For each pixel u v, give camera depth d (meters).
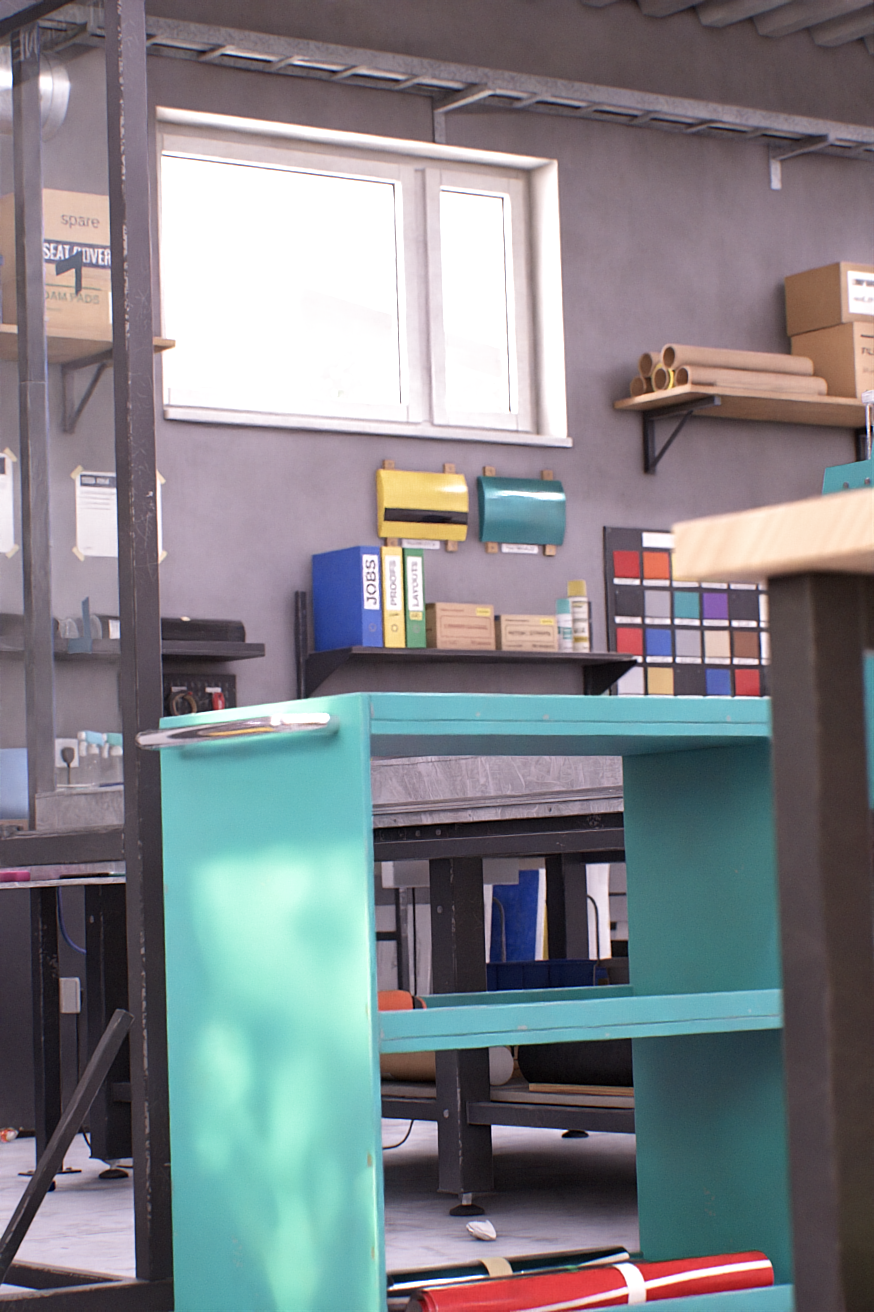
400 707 3.413
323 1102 3.427
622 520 11.054
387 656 10.193
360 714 3.384
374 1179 3.346
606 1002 3.541
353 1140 3.379
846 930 1.975
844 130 11.442
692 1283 3.682
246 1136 3.552
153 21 9.791
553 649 10.496
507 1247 5.670
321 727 3.401
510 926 10.196
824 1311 1.959
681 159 11.345
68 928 8.944
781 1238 3.850
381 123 10.596
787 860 1.994
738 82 11.532
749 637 11.326
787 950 1.992
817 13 11.360
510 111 10.915
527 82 10.620
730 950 3.936
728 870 3.942
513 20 10.955
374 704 3.394
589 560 10.955
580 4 11.134
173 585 9.986
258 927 3.540
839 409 11.239
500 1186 6.877
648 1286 3.645
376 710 3.395
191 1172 3.647
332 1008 3.416
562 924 8.207
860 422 11.570
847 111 11.835
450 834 6.256
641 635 11.041
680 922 4.015
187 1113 3.656
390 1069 6.730
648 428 11.114
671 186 11.307
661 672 11.080
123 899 7.456
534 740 3.644
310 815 3.458
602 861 8.173
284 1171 3.487
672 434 11.012
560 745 3.784
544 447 10.882
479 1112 6.228
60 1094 7.600
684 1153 4.001
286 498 10.257
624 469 11.077
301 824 3.472
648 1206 4.056
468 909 6.301
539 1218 6.164
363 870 3.373
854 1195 1.961
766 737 3.749
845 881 1.978
